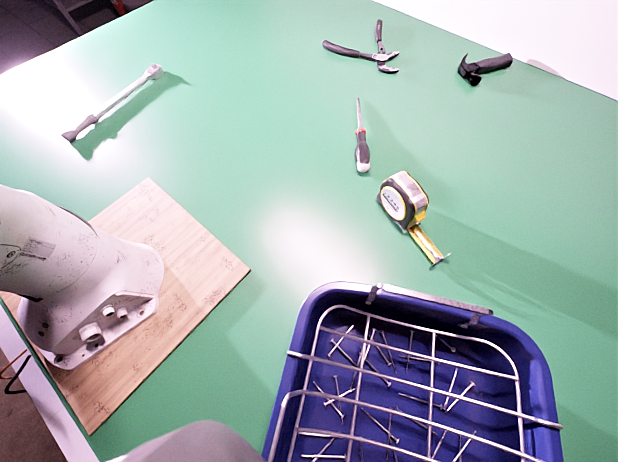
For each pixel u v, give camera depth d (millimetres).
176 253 495
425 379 410
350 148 614
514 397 347
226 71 738
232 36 810
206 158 604
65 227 307
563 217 532
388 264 492
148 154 610
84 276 339
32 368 423
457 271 485
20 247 254
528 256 497
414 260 495
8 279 268
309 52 773
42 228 276
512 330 343
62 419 394
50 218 290
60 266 305
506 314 452
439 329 423
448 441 376
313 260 496
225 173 585
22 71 744
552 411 305
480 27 757
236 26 834
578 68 683
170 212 533
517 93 691
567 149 608
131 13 871
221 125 648
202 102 684
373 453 371
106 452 374
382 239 514
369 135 631
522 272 483
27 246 261
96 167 595
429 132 634
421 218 471
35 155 611
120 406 398
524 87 701
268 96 692
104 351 423
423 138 626
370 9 871
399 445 375
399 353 426
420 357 383
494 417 370
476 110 665
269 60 758
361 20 844
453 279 479
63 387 402
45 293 318
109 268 371
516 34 716
